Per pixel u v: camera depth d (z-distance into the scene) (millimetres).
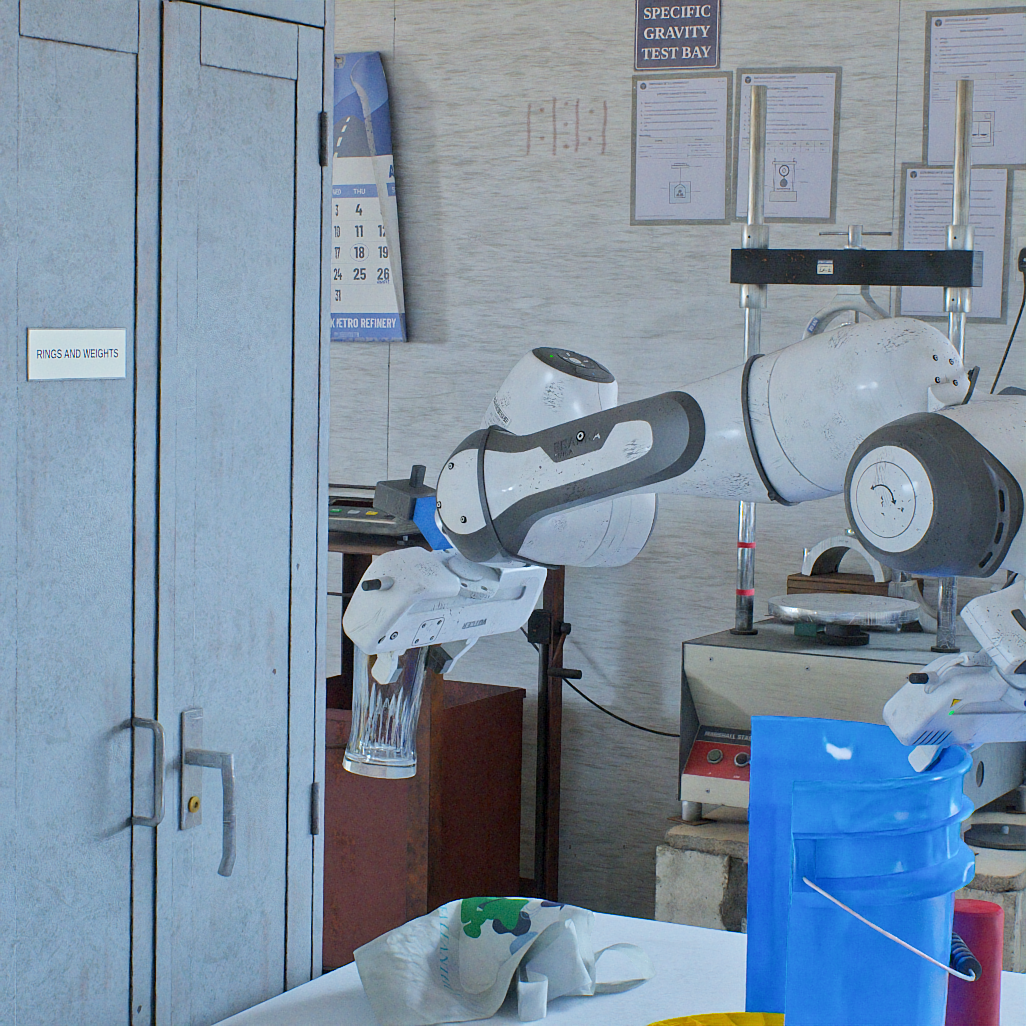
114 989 2463
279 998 2533
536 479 1783
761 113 4584
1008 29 4877
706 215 5214
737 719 4580
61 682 2361
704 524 5263
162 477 2475
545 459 1779
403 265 5579
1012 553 1541
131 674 2458
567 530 1840
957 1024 2098
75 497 2364
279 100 2630
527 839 5521
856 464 1563
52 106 2300
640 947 2762
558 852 5369
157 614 2484
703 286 5229
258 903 2683
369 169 5598
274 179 2631
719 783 4533
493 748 5198
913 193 4992
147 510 2462
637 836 5388
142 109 2417
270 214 2628
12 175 2252
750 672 4489
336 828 4998
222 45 2529
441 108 5506
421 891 4875
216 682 2589
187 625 2533
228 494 2589
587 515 1847
